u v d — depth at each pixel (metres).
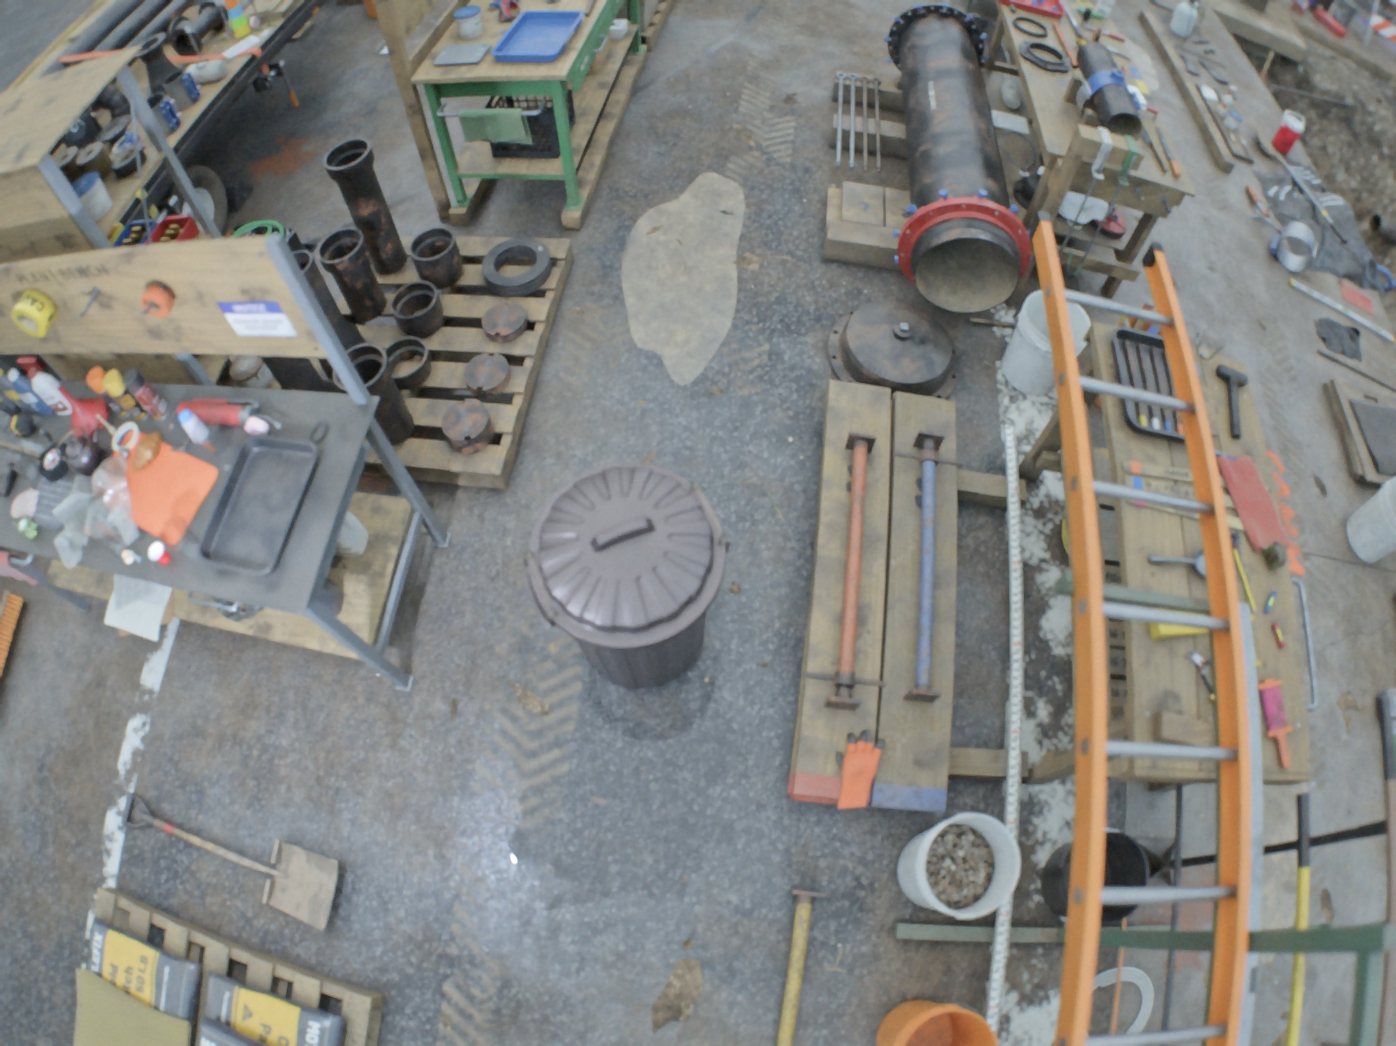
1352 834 1.357
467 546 2.789
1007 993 2.159
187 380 2.359
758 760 2.492
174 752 2.434
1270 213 3.798
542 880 2.322
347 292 2.902
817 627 2.464
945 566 2.552
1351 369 3.285
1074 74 2.694
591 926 2.266
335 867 2.215
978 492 2.799
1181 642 1.817
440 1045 2.080
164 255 1.480
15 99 1.538
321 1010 1.956
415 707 2.544
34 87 1.551
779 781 2.464
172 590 2.379
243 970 2.130
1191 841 2.339
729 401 3.049
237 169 3.801
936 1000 2.161
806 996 2.178
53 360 2.286
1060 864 2.158
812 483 2.904
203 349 1.845
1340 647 2.629
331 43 4.405
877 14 4.448
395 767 2.457
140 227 2.160
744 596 2.721
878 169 3.446
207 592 1.787
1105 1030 2.081
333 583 2.315
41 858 2.209
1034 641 2.657
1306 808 1.529
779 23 4.332
